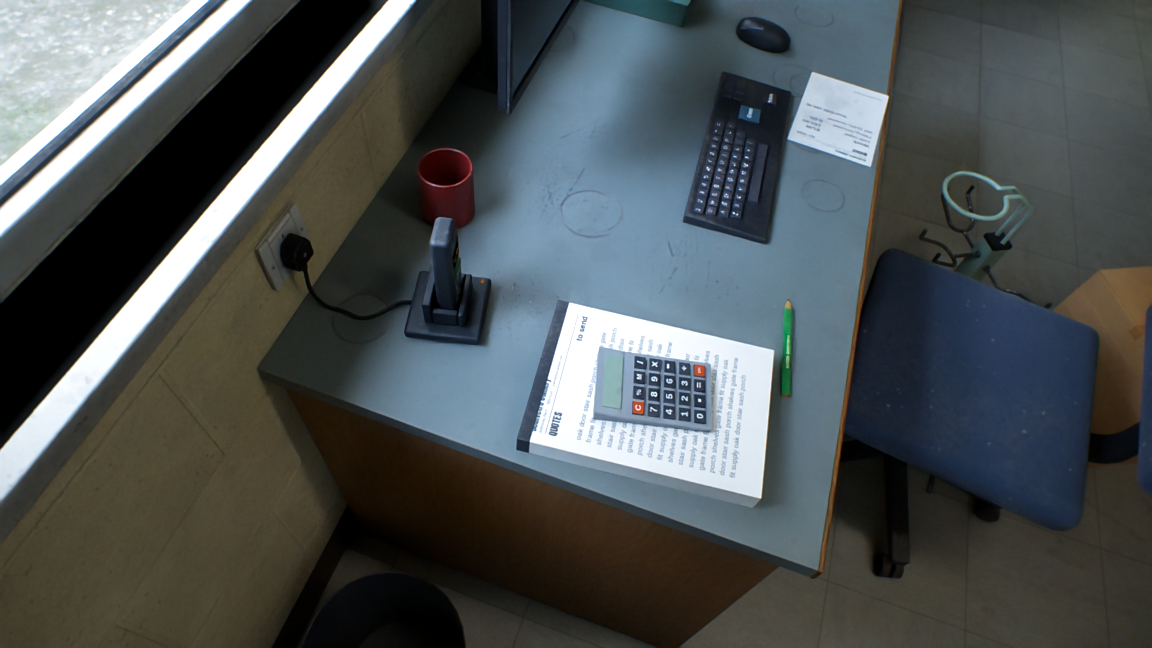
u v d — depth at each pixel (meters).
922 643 1.511
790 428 0.944
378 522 1.431
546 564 1.255
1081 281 2.099
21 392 0.624
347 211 1.054
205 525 0.947
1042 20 2.847
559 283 1.050
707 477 0.863
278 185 0.806
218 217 0.747
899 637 1.514
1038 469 1.244
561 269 1.065
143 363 0.682
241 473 0.997
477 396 0.941
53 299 0.679
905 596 1.563
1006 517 1.678
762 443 0.892
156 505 0.826
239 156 0.796
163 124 0.804
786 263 1.099
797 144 1.250
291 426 1.102
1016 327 1.412
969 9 2.858
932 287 1.454
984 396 1.319
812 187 1.194
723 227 1.111
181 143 0.802
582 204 1.139
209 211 0.750
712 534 0.863
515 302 1.027
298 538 1.270
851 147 1.252
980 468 1.240
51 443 0.603
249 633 1.194
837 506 1.667
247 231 0.777
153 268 0.706
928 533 1.645
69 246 0.714
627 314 1.028
